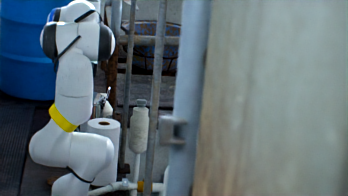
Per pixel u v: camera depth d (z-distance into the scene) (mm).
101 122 2779
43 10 3468
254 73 836
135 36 3402
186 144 1181
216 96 1047
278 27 748
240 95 900
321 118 607
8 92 3625
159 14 1829
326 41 604
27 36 3502
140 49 3541
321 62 614
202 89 1163
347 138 548
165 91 3971
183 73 1151
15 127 3229
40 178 2785
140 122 2976
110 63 3414
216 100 1046
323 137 600
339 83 570
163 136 1157
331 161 579
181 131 1176
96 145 2159
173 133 1189
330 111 587
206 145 1104
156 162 3544
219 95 1026
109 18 3831
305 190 638
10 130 3188
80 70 2065
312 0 645
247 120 858
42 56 3536
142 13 4945
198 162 1164
